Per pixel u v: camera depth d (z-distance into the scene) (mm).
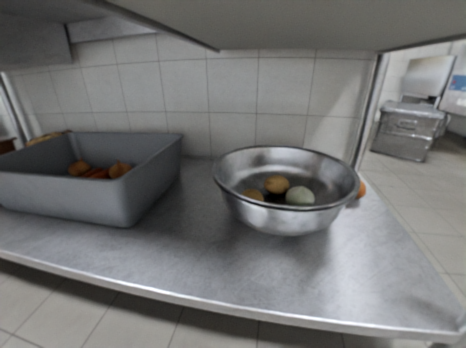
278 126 813
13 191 497
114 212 465
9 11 513
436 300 319
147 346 435
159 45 748
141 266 397
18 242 446
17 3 470
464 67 1583
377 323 294
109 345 433
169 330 468
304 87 728
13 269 603
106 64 817
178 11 244
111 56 798
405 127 1392
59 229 491
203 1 212
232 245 449
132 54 781
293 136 821
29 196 495
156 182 580
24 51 589
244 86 766
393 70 2593
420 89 2168
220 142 892
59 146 748
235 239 465
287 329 469
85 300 527
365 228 491
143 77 817
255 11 249
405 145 1432
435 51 2381
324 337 449
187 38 412
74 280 581
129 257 417
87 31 709
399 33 322
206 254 426
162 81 812
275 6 229
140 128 932
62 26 698
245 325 479
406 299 325
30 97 961
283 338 451
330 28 326
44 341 429
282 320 321
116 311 504
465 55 1568
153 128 920
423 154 1380
